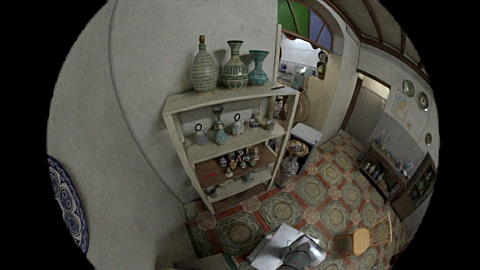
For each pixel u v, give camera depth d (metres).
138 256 0.244
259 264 0.560
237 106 1.135
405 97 0.700
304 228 1.390
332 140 3.117
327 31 1.145
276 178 2.167
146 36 0.414
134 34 0.344
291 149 1.433
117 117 0.549
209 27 0.589
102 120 0.367
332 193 1.812
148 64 0.559
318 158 2.553
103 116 0.377
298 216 1.565
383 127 1.549
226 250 1.182
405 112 0.814
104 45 0.198
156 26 0.402
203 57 0.571
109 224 0.204
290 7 0.761
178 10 0.390
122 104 0.597
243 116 1.238
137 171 0.718
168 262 0.443
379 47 0.791
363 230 0.769
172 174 1.246
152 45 0.487
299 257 0.281
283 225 0.812
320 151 2.741
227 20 0.595
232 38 0.715
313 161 2.484
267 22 0.697
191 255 0.867
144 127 0.808
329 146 2.897
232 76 0.708
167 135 0.965
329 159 2.516
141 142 0.859
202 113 1.014
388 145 1.463
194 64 0.588
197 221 1.492
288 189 1.974
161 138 0.949
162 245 0.540
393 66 0.705
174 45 0.572
